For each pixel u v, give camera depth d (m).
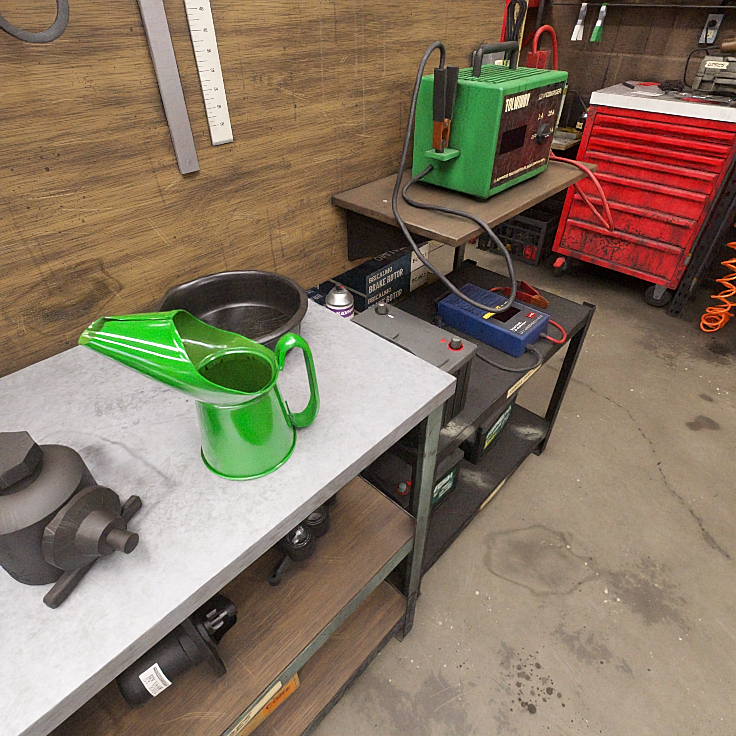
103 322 0.467
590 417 1.891
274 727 0.989
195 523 0.512
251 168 0.857
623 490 1.617
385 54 0.966
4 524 0.402
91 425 0.628
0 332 0.679
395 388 0.683
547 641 1.245
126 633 0.425
